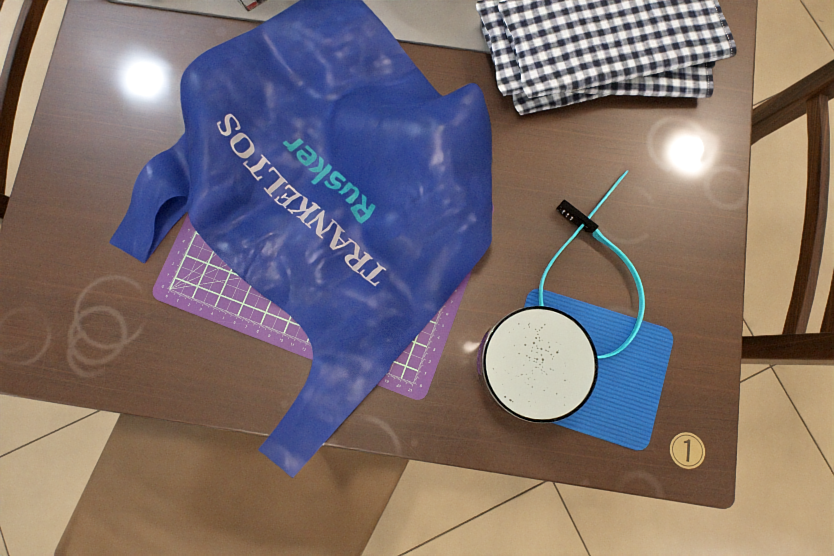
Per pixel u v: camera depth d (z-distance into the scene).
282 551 0.766
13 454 1.232
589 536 1.199
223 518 0.774
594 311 0.531
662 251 0.544
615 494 1.214
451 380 0.522
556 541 1.197
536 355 0.374
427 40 0.580
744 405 1.247
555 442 0.512
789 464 1.224
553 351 0.375
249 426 0.515
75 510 0.778
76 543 0.768
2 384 0.522
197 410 0.518
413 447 0.511
